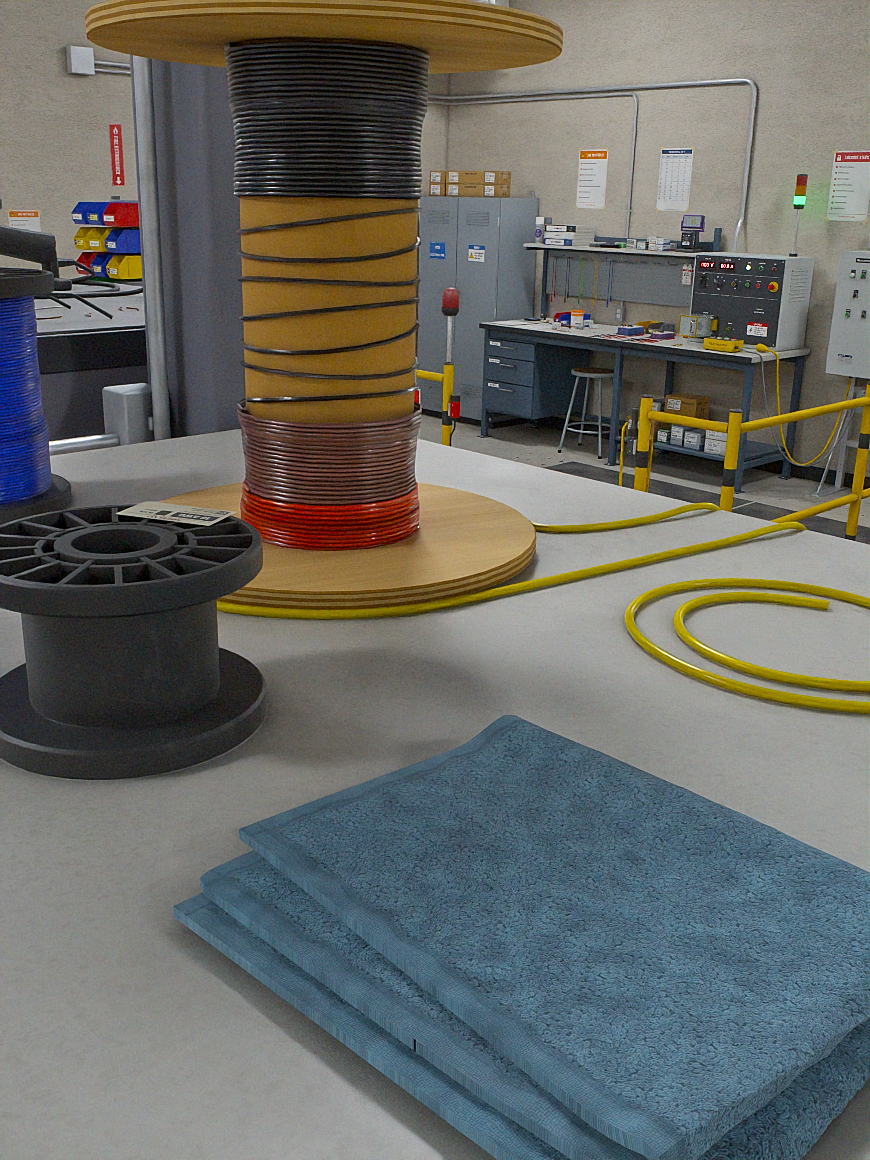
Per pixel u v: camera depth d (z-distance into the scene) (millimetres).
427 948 338
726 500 4449
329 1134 291
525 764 446
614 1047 300
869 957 333
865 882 363
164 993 341
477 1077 294
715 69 7843
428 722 520
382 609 646
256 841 392
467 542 739
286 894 370
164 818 436
